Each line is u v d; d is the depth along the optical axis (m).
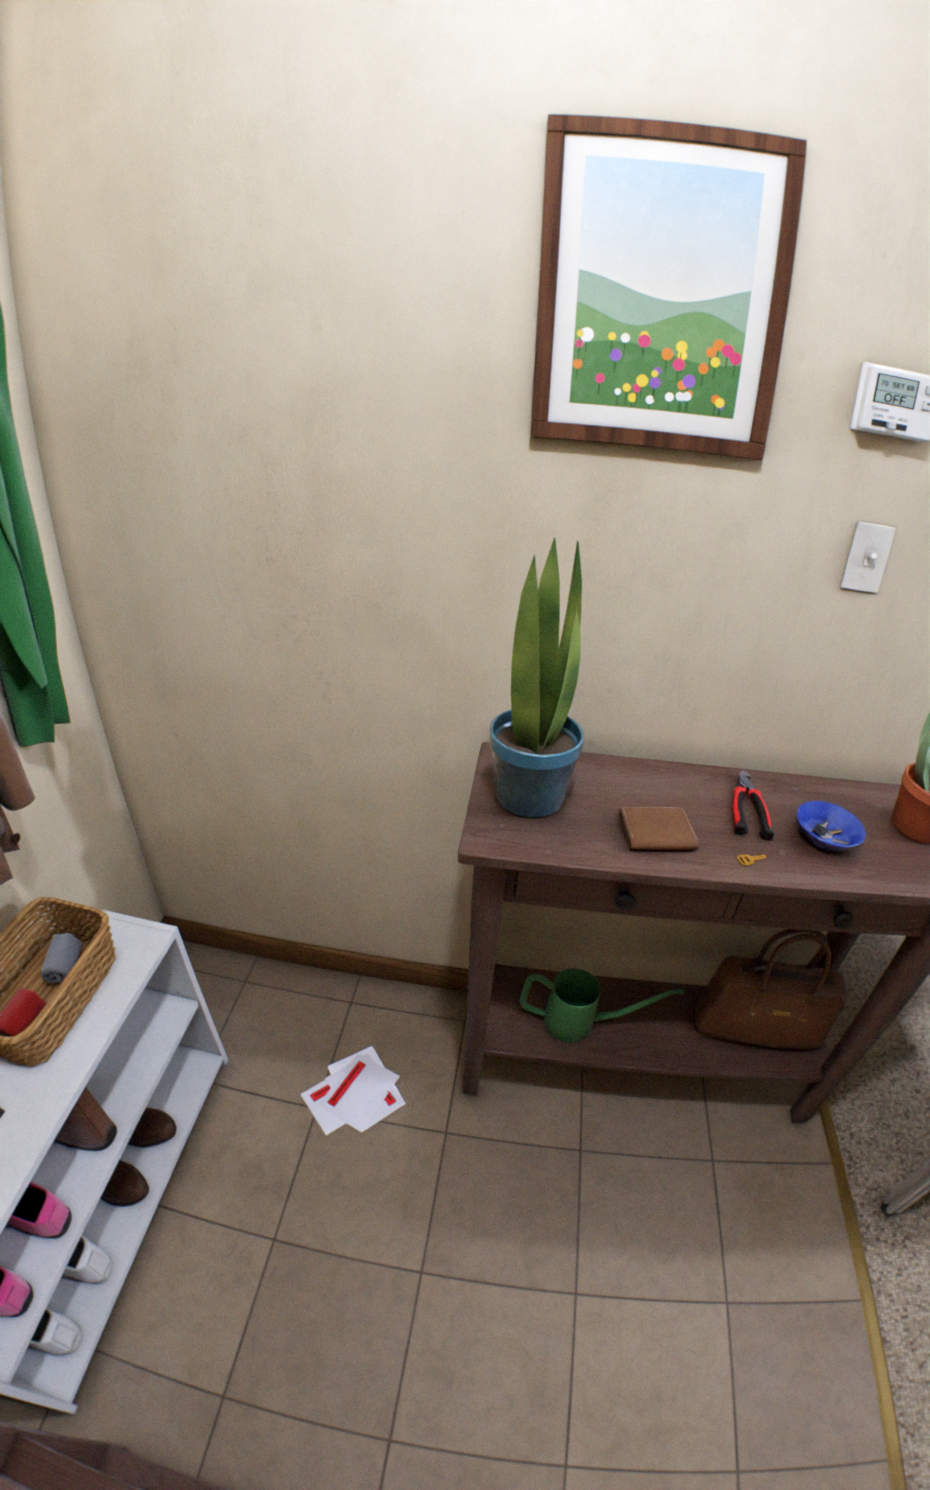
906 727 1.056
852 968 1.655
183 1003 1.248
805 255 0.717
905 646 0.980
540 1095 1.366
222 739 1.324
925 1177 0.965
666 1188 1.166
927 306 0.712
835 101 0.597
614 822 0.995
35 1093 0.828
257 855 1.493
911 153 0.609
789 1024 1.179
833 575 0.946
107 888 1.423
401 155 0.734
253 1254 1.036
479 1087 1.384
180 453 1.014
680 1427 0.773
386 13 0.625
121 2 0.625
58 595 1.168
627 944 1.454
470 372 0.886
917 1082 1.322
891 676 1.013
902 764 1.095
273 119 0.720
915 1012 1.504
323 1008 1.560
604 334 0.817
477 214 0.766
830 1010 1.150
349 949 1.624
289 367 0.917
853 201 0.664
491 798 1.044
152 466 1.032
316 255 0.822
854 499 0.878
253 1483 0.692
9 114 0.723
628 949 1.462
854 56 0.558
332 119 0.714
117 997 1.001
